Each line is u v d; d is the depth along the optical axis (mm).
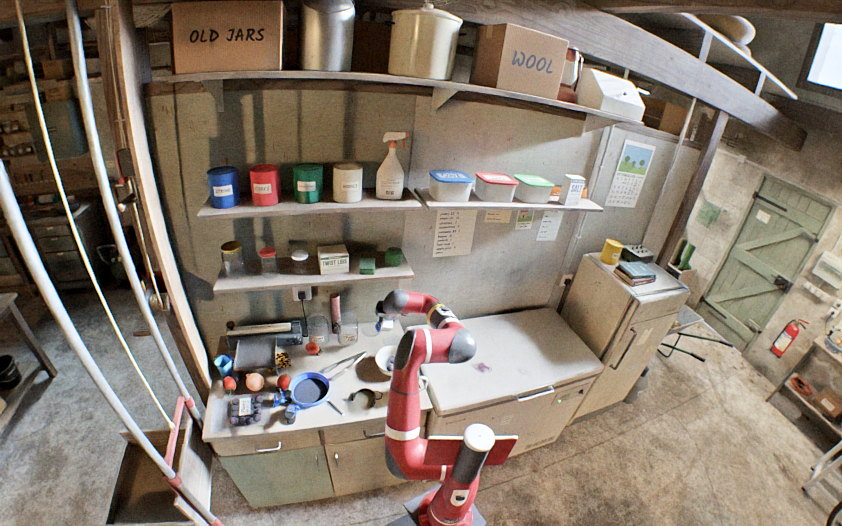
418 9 906
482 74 1169
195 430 1209
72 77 2160
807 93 2276
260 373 1441
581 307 2110
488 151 1541
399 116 1328
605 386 2103
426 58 982
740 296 3281
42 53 1064
